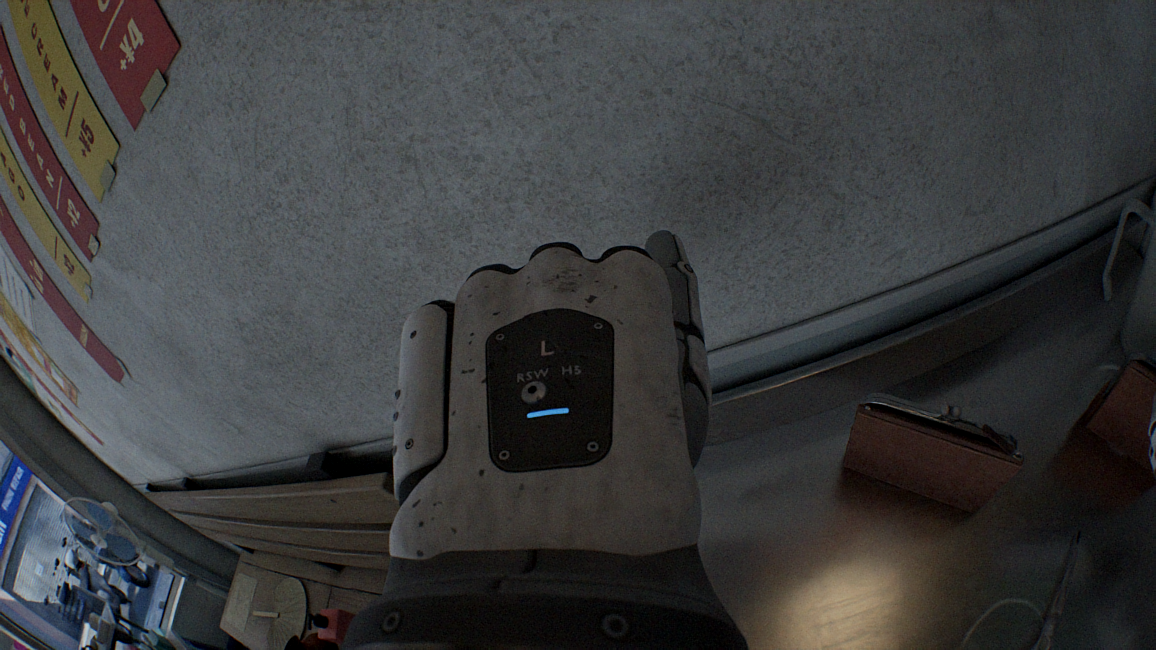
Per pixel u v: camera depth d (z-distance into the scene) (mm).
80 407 549
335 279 246
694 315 124
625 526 59
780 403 283
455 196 206
